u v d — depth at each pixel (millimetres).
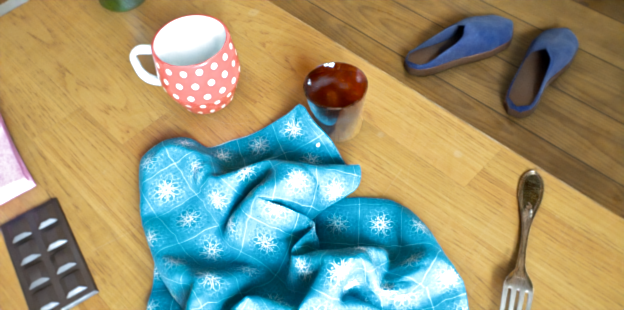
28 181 622
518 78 1233
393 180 596
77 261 564
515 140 1167
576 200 567
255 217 524
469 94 1248
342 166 574
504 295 503
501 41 1289
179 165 596
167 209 574
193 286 484
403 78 1291
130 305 536
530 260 533
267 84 691
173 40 657
